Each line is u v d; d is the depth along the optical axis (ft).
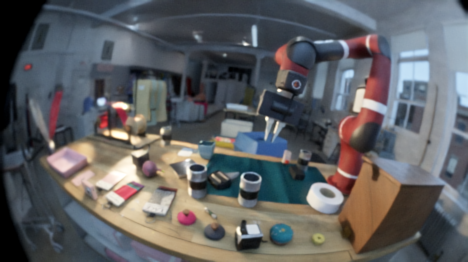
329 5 7.667
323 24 12.147
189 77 43.308
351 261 1.104
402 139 6.566
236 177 2.462
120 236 1.636
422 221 1.086
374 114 1.456
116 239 1.630
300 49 1.194
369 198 1.254
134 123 2.723
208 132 15.469
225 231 1.410
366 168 1.405
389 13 5.491
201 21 15.498
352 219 1.433
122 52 15.324
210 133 15.237
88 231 1.584
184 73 29.053
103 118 2.821
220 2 10.858
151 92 7.367
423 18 2.646
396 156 6.969
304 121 27.052
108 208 1.171
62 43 4.199
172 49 27.040
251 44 24.626
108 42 11.665
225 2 10.869
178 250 1.065
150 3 7.882
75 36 5.670
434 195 0.940
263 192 2.178
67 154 1.621
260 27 16.657
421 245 3.168
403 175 1.042
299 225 1.614
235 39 22.676
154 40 21.555
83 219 1.736
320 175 2.951
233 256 1.141
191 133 14.318
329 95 17.866
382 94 1.355
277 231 1.338
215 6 11.674
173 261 1.662
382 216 1.001
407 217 1.011
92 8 4.816
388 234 1.076
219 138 8.171
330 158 13.372
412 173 1.134
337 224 1.637
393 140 7.031
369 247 1.125
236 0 10.451
